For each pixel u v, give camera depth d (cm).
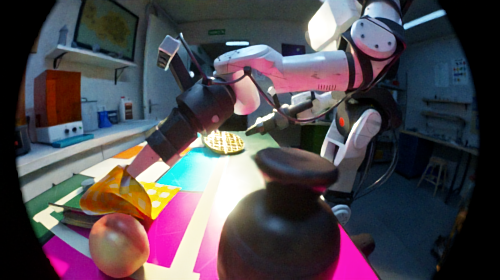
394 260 62.4
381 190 158.5
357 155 43.1
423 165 160.9
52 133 36.3
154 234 20.3
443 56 110.6
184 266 15.6
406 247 67.8
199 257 17.5
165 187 35.3
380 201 136.8
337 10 31.9
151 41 137.3
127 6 102.6
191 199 31.7
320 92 247.6
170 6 167.3
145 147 21.8
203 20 224.1
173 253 17.4
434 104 149.9
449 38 86.5
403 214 105.0
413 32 139.4
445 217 71.9
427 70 153.4
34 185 19.7
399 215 105.8
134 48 131.8
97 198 18.6
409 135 170.0
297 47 232.9
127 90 135.2
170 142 21.0
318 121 209.6
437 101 140.2
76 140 42.4
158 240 19.2
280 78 24.8
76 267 8.9
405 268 51.6
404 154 179.6
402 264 55.9
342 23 32.2
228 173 45.8
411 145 165.4
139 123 105.3
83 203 14.0
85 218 16.3
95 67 87.3
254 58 23.5
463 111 90.7
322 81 22.9
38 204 14.4
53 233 11.2
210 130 25.7
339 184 48.3
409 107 212.1
